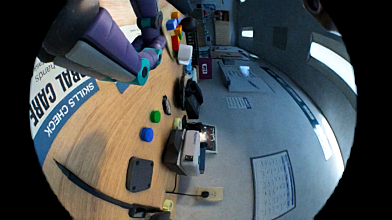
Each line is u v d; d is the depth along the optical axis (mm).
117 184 77
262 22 1469
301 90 836
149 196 140
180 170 267
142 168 134
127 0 63
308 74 652
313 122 412
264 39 1720
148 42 62
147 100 190
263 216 138
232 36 3698
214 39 3981
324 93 359
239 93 897
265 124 578
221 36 3581
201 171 295
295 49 795
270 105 714
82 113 52
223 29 3319
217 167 430
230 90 926
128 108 133
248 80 1068
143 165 139
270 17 1060
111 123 96
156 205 151
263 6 1039
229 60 1537
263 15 1266
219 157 472
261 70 1376
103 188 50
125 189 87
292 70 1047
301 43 587
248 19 2122
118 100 111
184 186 367
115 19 66
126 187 89
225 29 3301
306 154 273
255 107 724
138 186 108
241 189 309
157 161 212
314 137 313
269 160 378
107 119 90
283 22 764
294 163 287
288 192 172
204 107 797
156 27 51
